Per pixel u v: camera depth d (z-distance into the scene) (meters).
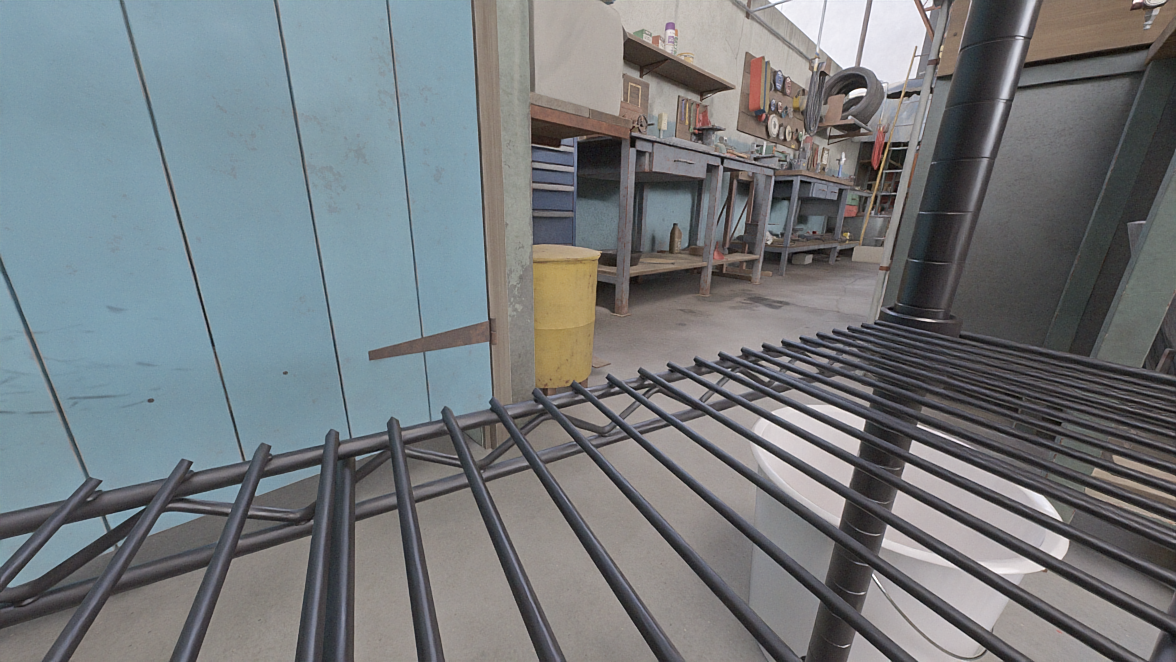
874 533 0.258
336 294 0.598
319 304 0.586
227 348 0.524
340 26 0.531
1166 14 0.802
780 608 0.451
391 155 0.608
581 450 0.136
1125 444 0.606
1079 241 0.953
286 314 0.561
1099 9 0.856
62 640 0.051
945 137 0.200
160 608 0.530
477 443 0.921
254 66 0.483
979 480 0.462
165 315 0.478
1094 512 0.081
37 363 0.420
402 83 0.596
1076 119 0.922
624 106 1.922
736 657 0.493
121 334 0.457
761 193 3.284
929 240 0.210
